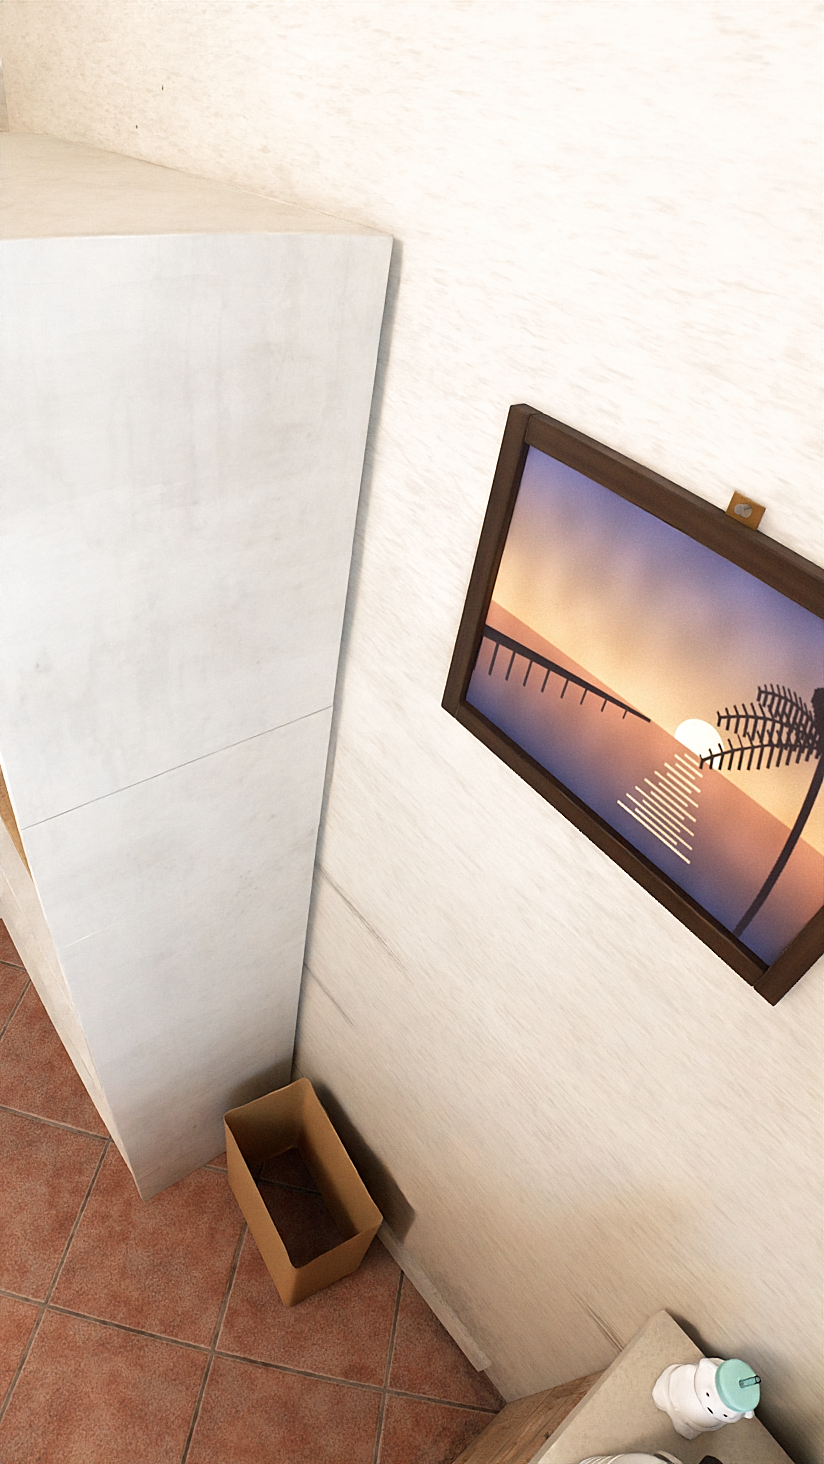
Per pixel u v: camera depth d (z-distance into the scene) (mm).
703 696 539
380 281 629
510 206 529
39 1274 1437
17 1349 1335
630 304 486
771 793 519
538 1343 1163
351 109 611
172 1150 1494
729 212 413
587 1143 855
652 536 528
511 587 655
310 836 1097
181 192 676
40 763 709
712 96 395
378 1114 1350
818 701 469
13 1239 1477
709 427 475
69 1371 1324
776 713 497
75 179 685
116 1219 1545
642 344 491
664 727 576
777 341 421
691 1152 715
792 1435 726
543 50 461
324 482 730
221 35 706
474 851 842
